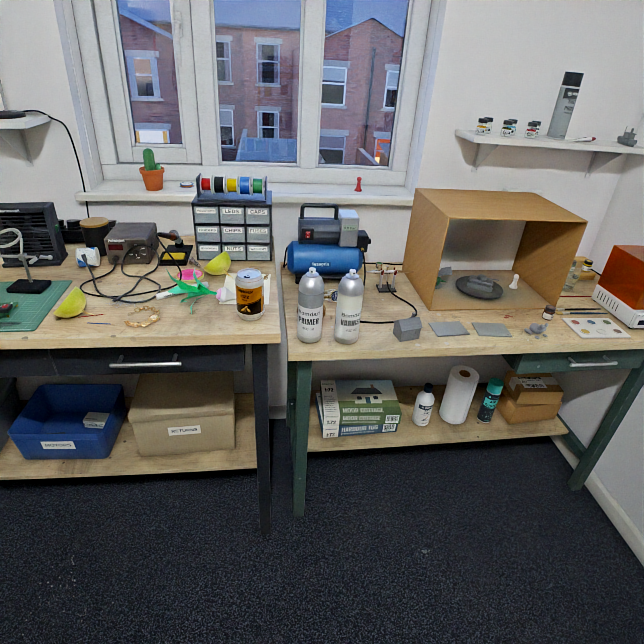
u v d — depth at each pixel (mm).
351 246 1392
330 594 1334
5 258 1182
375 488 1688
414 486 1706
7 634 1165
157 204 1408
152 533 1469
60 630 1189
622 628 1274
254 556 1425
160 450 1505
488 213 1210
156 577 1343
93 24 1223
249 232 1260
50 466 1444
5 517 1472
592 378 1724
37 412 1561
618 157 1519
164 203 1409
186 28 1273
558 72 1339
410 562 1438
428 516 1593
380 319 1254
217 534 1484
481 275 1414
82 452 1456
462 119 1384
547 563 1453
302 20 1303
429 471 1773
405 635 1243
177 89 1369
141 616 1241
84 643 1167
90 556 1382
